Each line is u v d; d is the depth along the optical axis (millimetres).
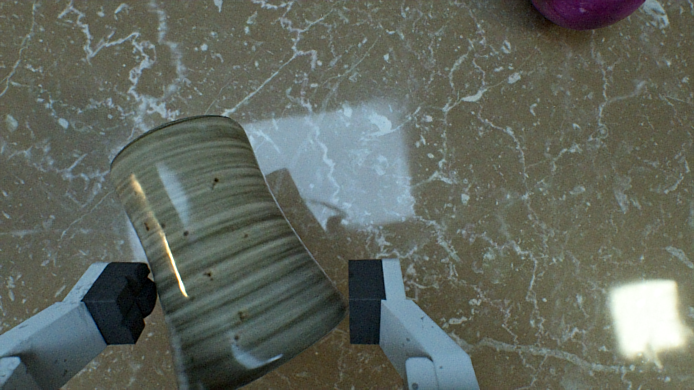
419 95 249
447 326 244
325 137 245
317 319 107
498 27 252
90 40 242
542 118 251
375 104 247
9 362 85
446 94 249
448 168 247
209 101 244
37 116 239
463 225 246
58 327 96
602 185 251
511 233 247
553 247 248
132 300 109
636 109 253
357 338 106
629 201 251
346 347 241
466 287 245
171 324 110
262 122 244
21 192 237
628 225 250
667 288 250
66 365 101
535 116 251
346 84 247
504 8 253
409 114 248
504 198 248
